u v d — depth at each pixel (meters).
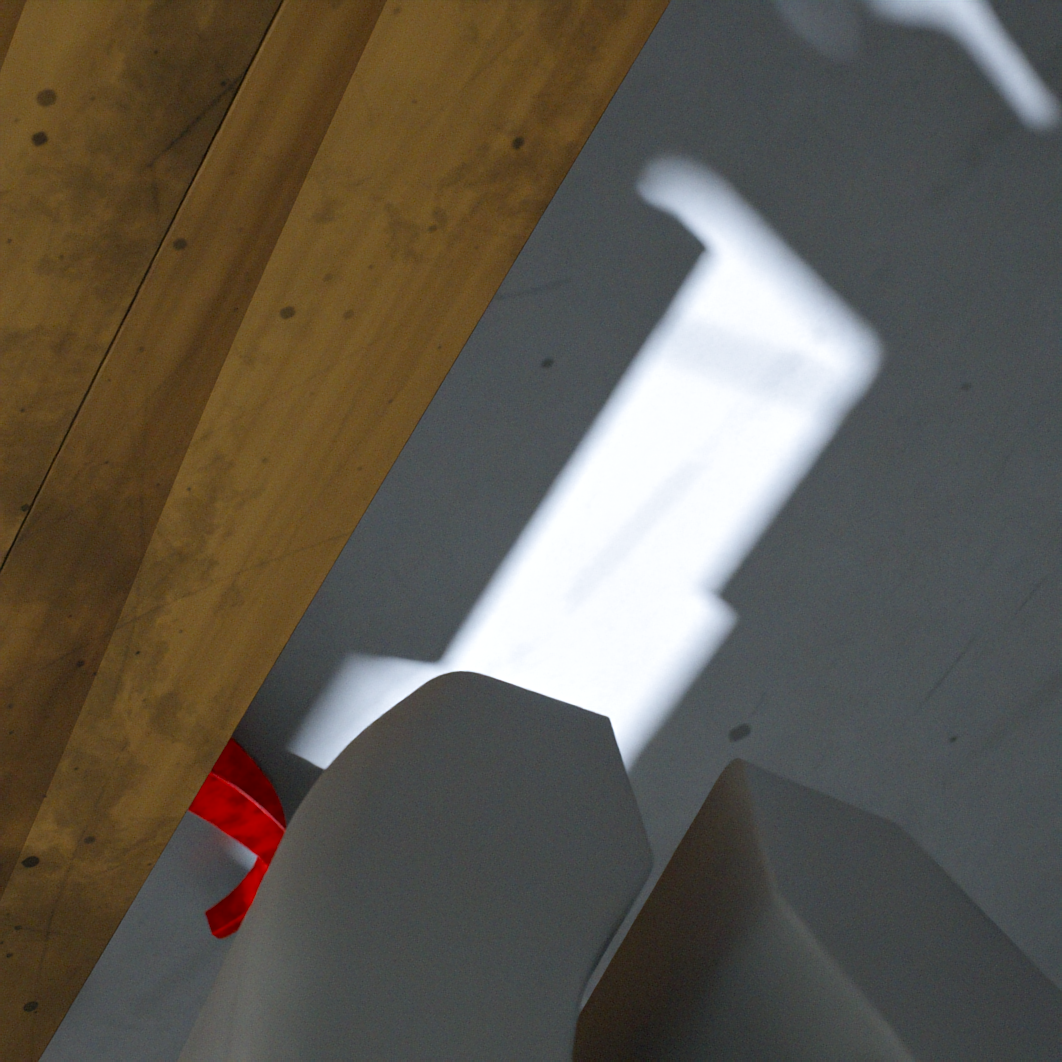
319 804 0.144
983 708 1.996
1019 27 1.461
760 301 1.551
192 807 1.593
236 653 0.308
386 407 0.287
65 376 0.265
